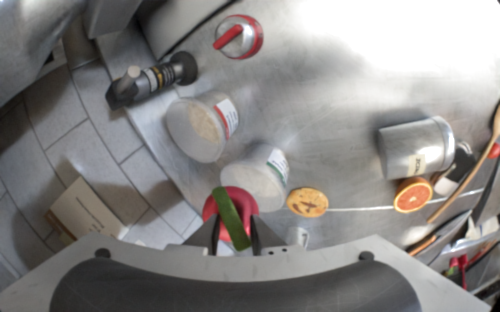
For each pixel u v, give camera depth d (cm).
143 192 26.9
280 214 41.7
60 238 11.6
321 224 36.9
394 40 11.5
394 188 22.1
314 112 22.8
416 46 10.0
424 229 21.6
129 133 25.8
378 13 10.6
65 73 14.6
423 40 8.8
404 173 13.8
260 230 8.9
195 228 35.4
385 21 10.7
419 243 23.1
